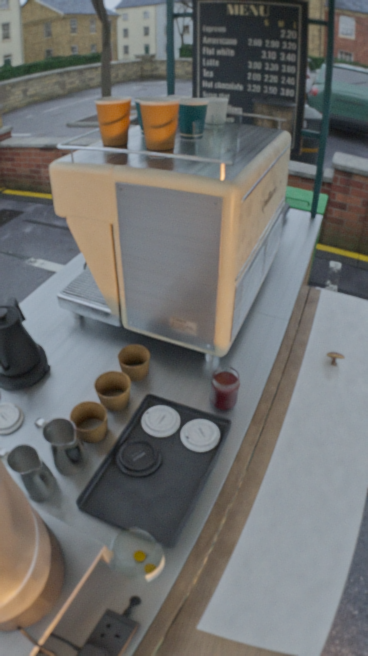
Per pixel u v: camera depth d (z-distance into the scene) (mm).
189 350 1094
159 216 828
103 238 932
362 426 864
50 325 1179
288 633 490
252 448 837
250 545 650
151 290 955
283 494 739
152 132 821
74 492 745
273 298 1283
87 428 882
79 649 436
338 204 3152
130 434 868
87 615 528
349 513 684
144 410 924
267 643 478
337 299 1278
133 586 584
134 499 735
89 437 830
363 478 748
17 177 4608
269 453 824
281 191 1194
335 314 1214
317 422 885
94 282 1256
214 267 842
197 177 760
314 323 1180
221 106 1083
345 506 699
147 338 1134
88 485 742
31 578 377
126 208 852
